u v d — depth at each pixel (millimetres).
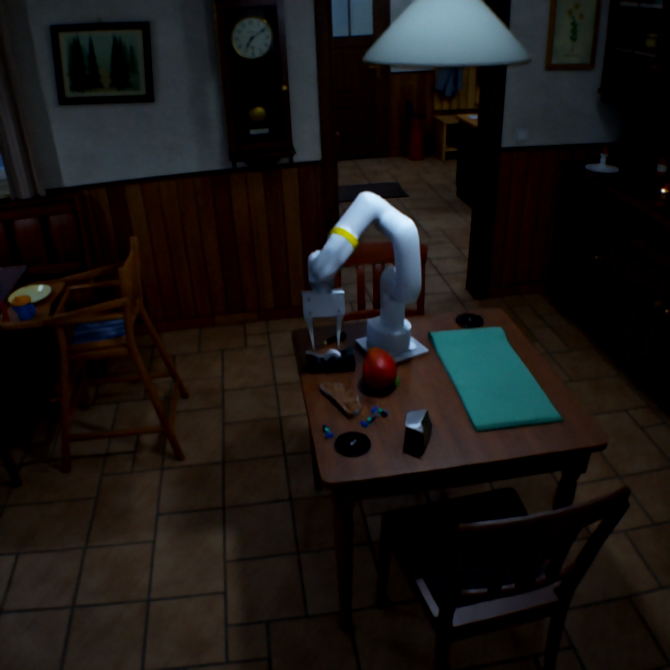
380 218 1746
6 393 3273
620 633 1838
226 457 2727
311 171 3342
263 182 3345
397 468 1540
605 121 3359
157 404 2593
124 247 3448
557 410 1687
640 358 2837
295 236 3534
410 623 1952
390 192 5871
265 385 3197
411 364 1944
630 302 2874
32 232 3283
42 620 2023
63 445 2628
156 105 3068
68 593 2122
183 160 3236
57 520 2439
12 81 2838
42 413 3093
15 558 2270
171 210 3368
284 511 2426
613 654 1778
